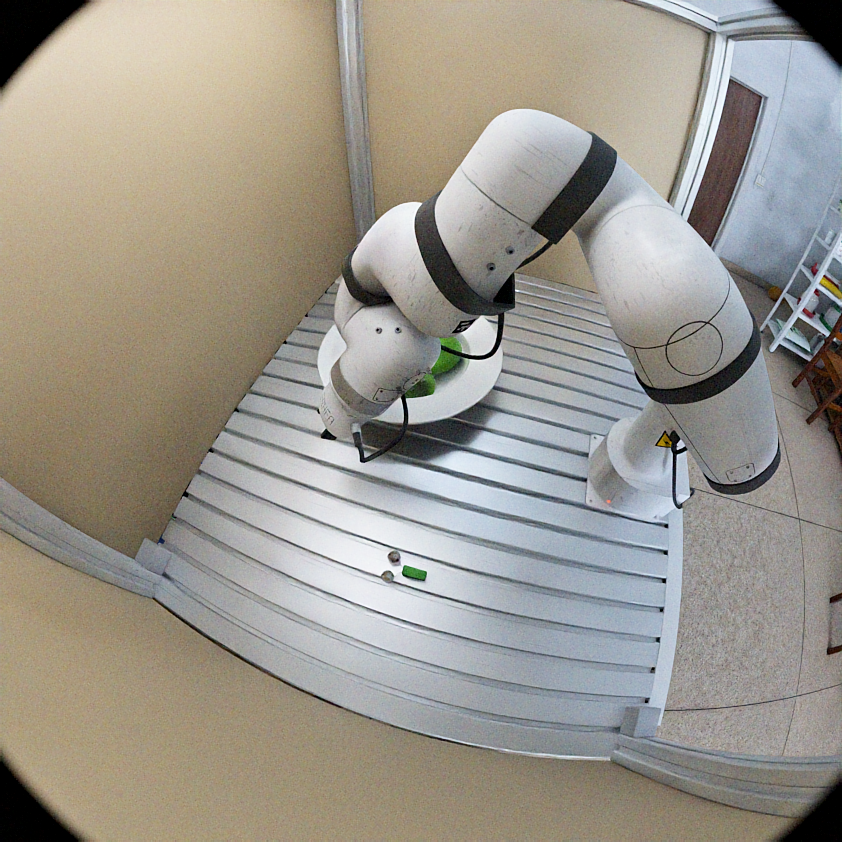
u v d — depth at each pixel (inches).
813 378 73.76
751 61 35.75
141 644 8.05
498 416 22.44
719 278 4.83
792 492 51.46
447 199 8.16
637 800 5.51
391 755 8.73
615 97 16.12
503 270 9.22
